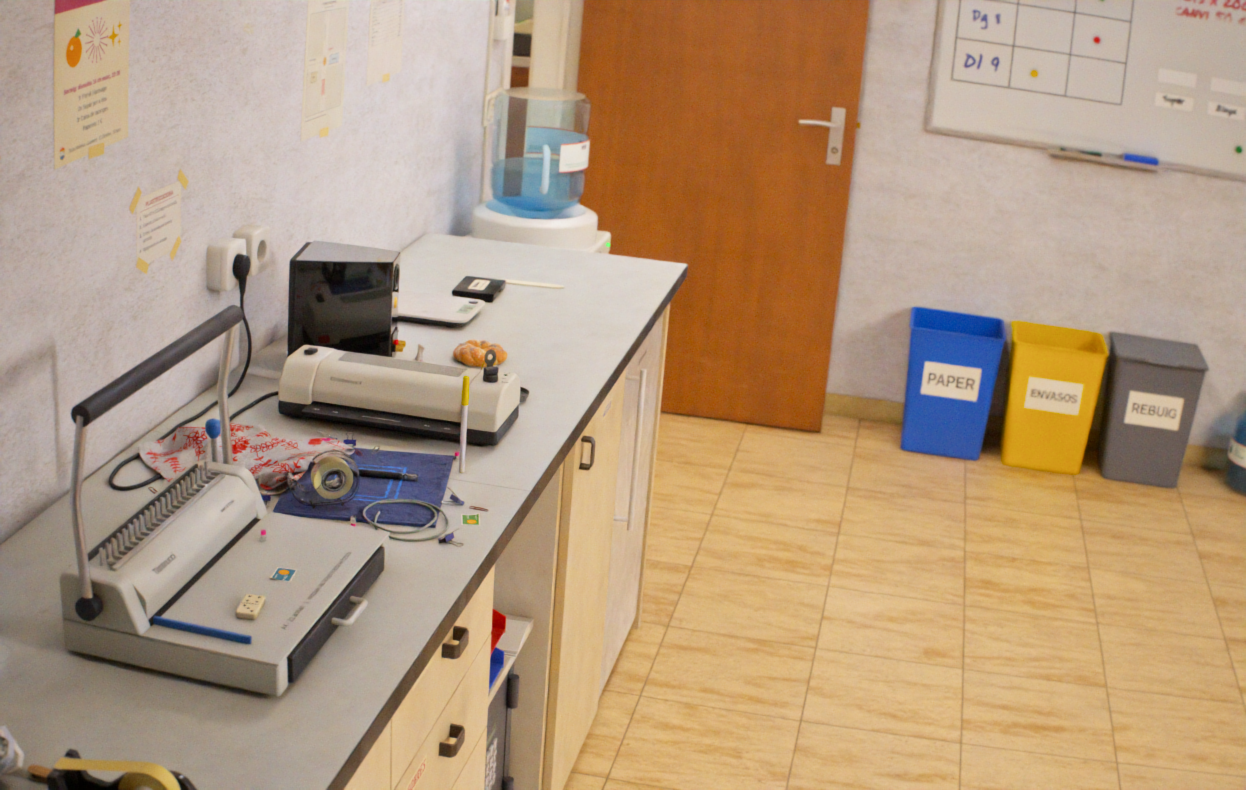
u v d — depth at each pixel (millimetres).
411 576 2011
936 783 3295
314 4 2807
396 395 2455
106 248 2188
